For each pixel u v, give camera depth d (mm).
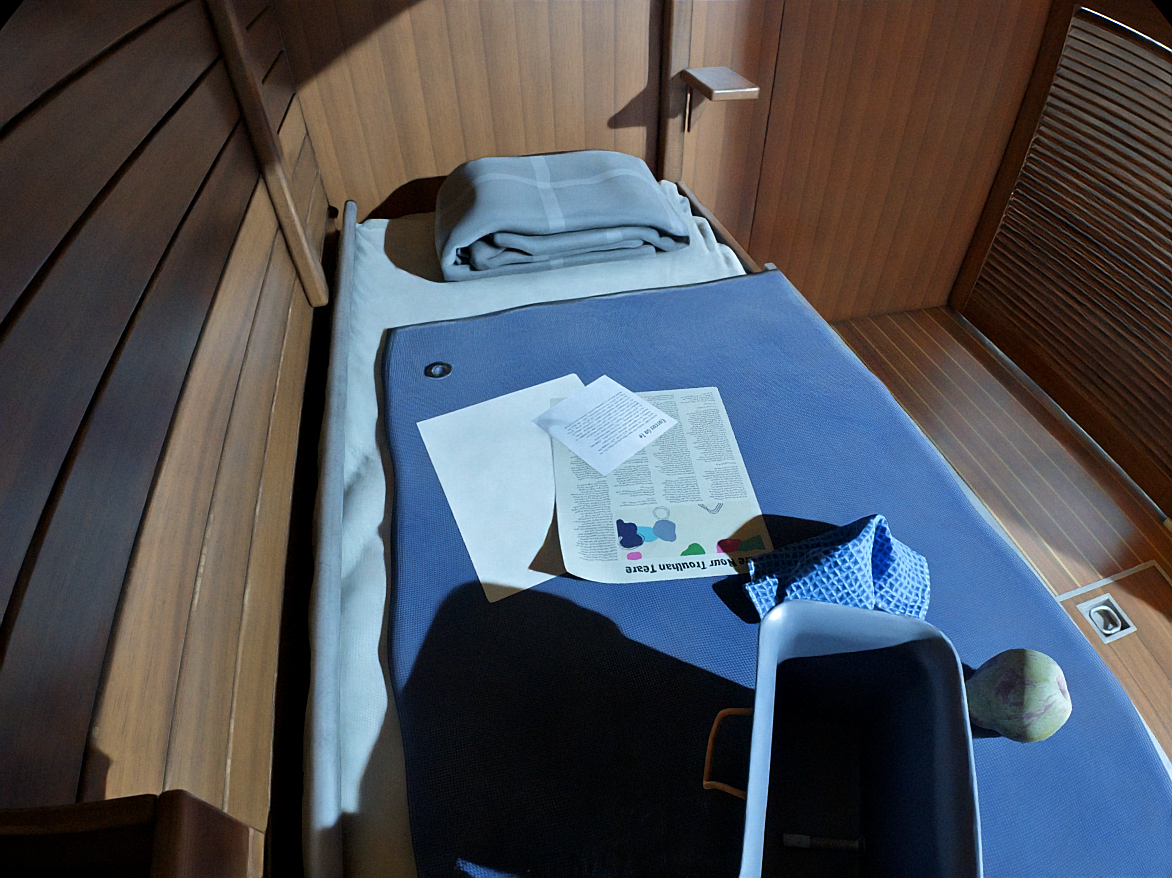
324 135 1122
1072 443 1429
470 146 1207
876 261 1660
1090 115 1225
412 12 1014
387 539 649
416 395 797
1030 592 572
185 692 384
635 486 680
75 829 166
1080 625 1098
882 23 1201
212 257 570
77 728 273
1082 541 1231
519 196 971
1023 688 444
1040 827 429
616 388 796
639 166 1133
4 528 253
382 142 1159
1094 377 1389
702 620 568
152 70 475
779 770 469
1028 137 1407
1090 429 1421
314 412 848
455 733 502
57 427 306
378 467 720
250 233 697
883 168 1457
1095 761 458
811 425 740
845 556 547
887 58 1259
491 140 1209
